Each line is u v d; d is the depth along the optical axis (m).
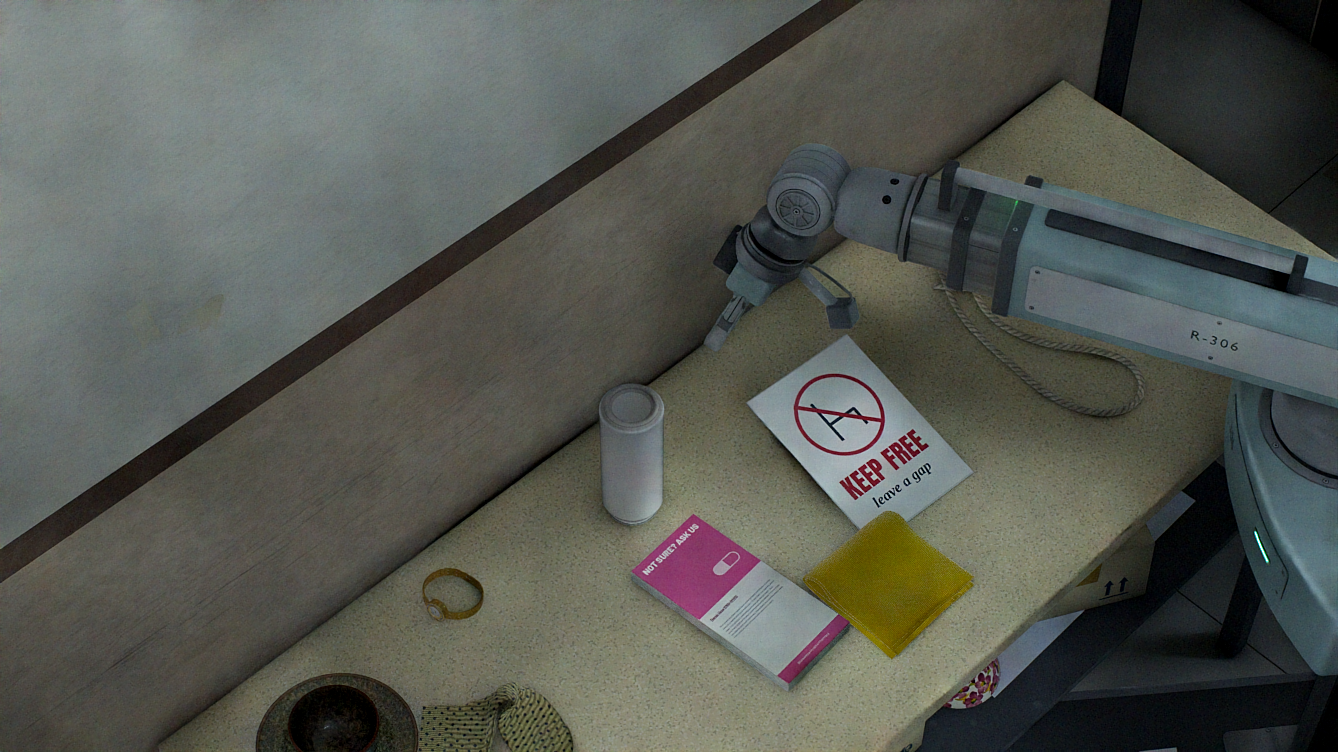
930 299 2.737
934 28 2.677
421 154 2.128
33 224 1.819
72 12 1.723
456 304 2.303
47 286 1.870
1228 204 2.839
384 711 2.366
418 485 2.437
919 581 2.471
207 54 1.854
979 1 2.718
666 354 2.656
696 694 2.390
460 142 2.160
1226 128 3.995
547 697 2.387
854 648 2.425
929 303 2.733
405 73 2.047
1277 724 2.908
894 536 2.498
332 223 2.092
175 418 2.085
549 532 2.521
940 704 2.399
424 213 2.182
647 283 2.539
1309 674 2.957
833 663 2.414
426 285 2.249
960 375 2.663
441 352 2.331
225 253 2.008
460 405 2.410
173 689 2.322
